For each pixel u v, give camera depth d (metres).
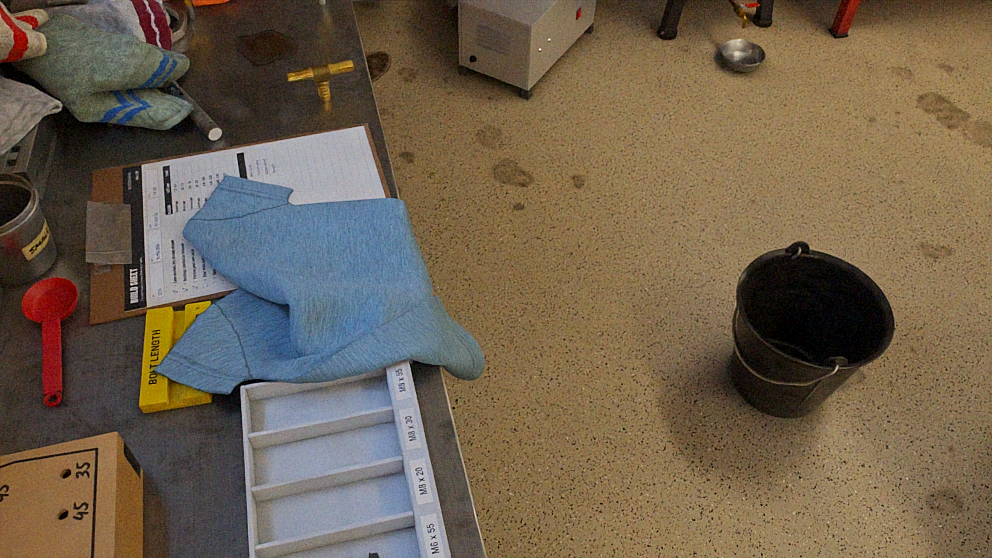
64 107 1.001
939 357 1.891
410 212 2.165
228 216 0.874
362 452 0.709
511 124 2.406
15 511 0.604
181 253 0.854
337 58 1.086
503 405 1.788
